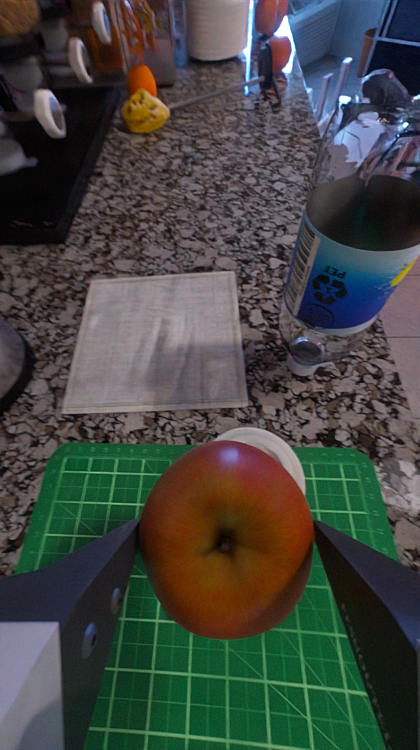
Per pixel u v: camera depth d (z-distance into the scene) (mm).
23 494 268
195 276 388
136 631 215
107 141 592
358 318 194
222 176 503
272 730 189
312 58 2741
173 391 308
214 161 528
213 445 120
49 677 59
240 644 208
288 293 216
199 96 666
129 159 551
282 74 690
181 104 630
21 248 443
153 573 102
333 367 310
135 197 489
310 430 279
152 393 308
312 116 584
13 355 303
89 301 379
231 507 100
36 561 240
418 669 57
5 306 386
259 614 93
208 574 96
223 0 660
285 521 98
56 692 61
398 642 62
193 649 208
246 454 114
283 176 490
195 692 198
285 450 262
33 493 268
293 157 517
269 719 191
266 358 321
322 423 282
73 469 274
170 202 475
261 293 367
